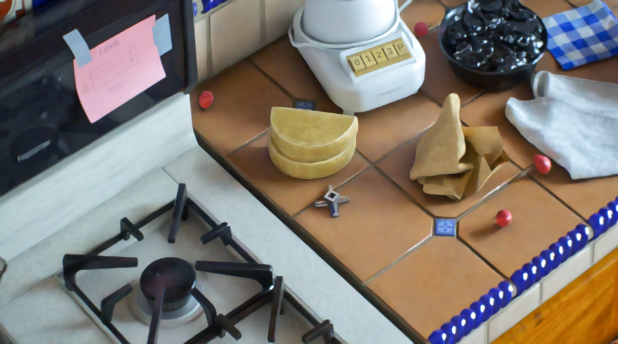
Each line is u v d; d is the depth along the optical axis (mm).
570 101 2900
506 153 2843
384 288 2642
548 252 2678
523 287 2646
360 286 2657
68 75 2639
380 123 2904
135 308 2670
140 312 2663
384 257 2688
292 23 3040
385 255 2690
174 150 2869
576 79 2964
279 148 2823
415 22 3088
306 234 2732
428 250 2695
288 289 2655
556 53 3013
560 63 2995
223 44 2984
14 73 2583
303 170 2805
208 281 2705
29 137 2636
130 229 2707
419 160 2800
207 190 2812
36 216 2736
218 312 2659
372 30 2918
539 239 2704
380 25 2925
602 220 2731
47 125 2650
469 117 2907
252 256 2706
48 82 2618
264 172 2830
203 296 2601
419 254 2690
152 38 2719
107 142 2780
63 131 2676
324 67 2909
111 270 2727
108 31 2660
